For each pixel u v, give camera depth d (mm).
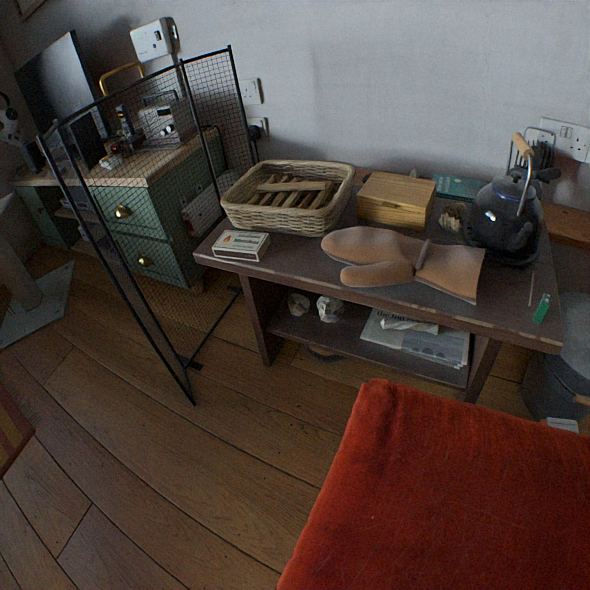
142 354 1145
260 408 939
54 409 1021
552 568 234
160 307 1303
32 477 840
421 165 938
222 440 893
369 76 831
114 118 1385
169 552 685
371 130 939
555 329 479
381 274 567
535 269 578
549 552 244
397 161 967
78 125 1030
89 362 1155
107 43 1098
